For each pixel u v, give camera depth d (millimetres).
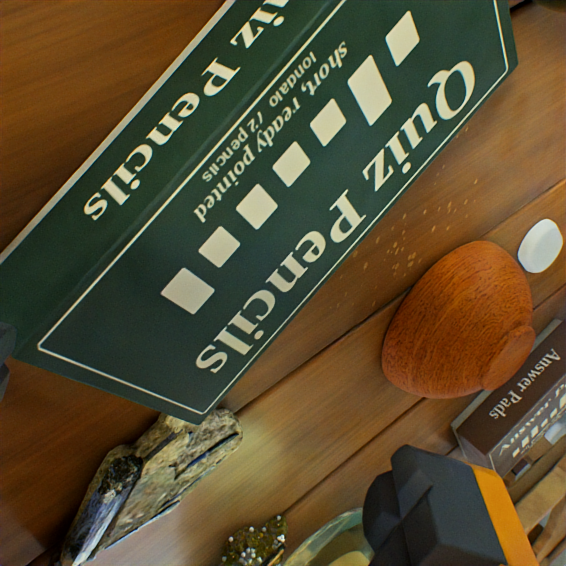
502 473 531
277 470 345
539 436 542
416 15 156
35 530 240
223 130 137
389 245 289
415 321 321
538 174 346
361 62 153
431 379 332
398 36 156
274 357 280
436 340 318
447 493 72
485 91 193
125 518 253
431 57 168
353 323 308
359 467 420
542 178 352
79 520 241
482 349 319
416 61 165
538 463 780
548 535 980
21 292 147
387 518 79
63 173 166
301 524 409
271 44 141
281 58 137
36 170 161
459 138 277
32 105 151
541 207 374
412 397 413
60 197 163
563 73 303
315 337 293
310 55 141
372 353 340
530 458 792
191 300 161
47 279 144
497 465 504
